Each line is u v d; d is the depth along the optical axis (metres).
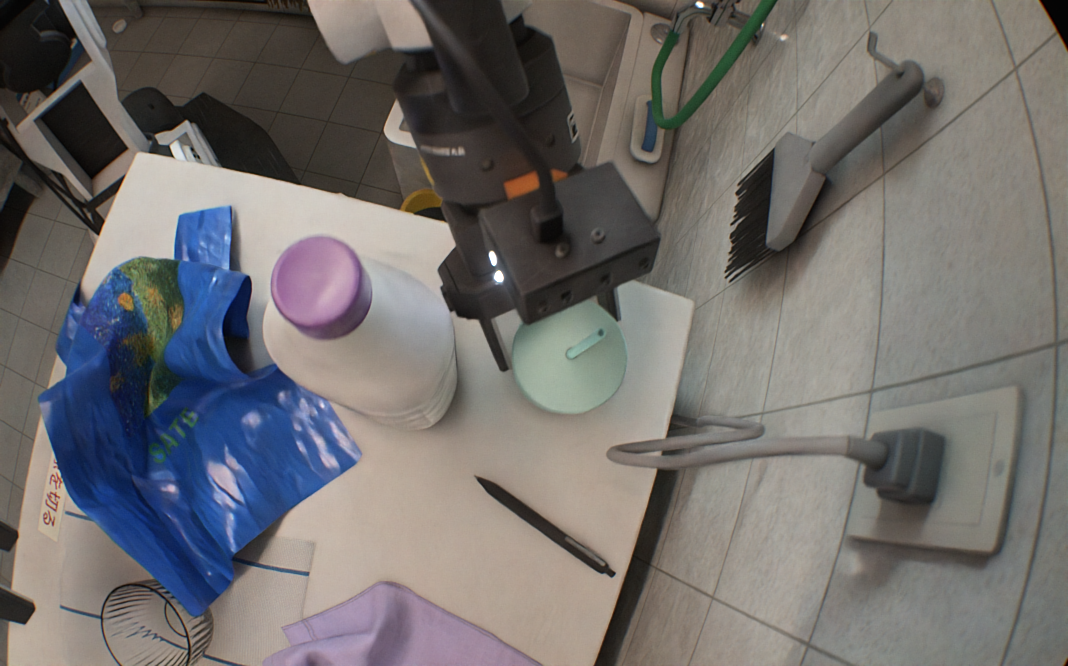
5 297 1.368
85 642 0.441
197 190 0.519
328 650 0.411
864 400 0.299
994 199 0.197
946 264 0.238
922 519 0.207
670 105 1.105
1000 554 0.151
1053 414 0.141
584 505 0.477
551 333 0.404
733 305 0.574
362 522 0.472
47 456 0.474
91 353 0.424
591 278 0.250
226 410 0.472
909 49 0.283
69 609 0.447
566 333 0.404
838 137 0.338
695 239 0.781
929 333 0.246
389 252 0.510
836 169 0.393
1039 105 0.155
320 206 0.517
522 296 0.243
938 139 0.252
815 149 0.373
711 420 0.474
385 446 0.483
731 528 0.430
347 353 0.260
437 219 1.160
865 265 0.329
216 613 0.454
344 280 0.222
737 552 0.405
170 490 0.470
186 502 0.462
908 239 0.280
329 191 1.422
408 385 0.288
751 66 0.661
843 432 0.313
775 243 0.432
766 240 0.441
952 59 0.231
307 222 0.514
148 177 0.522
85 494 0.400
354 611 0.457
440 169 0.303
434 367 0.297
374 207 0.517
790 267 0.454
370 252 0.510
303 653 0.412
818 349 0.374
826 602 0.269
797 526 0.333
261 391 0.482
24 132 0.557
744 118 0.661
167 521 0.457
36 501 0.465
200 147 1.081
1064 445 0.130
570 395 0.397
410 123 0.294
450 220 0.340
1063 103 0.135
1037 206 0.163
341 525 0.471
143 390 0.473
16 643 0.436
